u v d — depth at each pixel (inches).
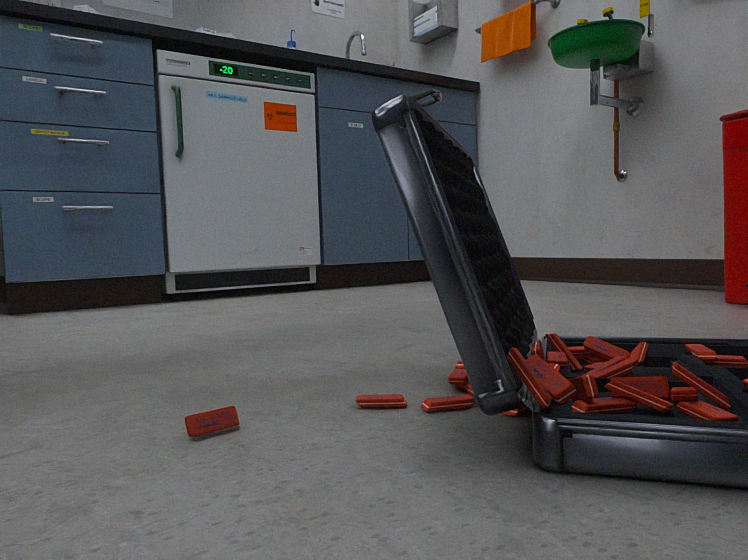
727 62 68.48
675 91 73.89
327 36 113.74
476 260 22.74
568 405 19.47
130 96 71.01
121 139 70.65
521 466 18.58
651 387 21.57
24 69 64.67
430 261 18.52
